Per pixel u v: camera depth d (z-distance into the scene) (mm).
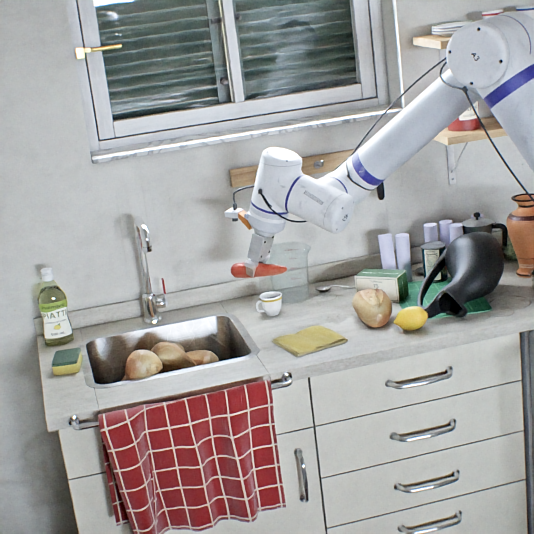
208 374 2457
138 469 2304
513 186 3113
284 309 2832
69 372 2560
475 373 2593
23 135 2726
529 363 2669
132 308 2907
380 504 2625
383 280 2768
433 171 3037
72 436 2376
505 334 2543
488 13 2814
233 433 2345
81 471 2403
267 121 3000
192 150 2847
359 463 2578
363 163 2507
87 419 2336
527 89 2082
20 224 2784
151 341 2816
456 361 2571
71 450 2384
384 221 3040
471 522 2708
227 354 2862
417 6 2896
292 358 2491
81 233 2831
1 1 2625
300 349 2528
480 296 2654
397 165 2491
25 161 2744
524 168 3106
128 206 2844
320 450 2542
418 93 2963
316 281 3021
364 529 2633
